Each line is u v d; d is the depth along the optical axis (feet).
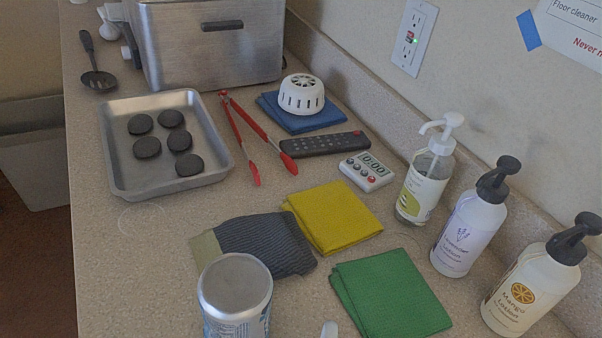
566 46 1.332
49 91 5.489
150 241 1.638
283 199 1.894
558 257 1.192
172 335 1.346
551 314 1.556
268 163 2.104
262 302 1.091
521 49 1.482
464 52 1.723
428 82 1.964
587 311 1.428
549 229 1.489
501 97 1.608
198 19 2.234
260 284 1.134
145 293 1.456
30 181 4.959
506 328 1.419
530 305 1.302
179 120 2.244
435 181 1.621
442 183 1.636
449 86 1.846
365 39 2.357
